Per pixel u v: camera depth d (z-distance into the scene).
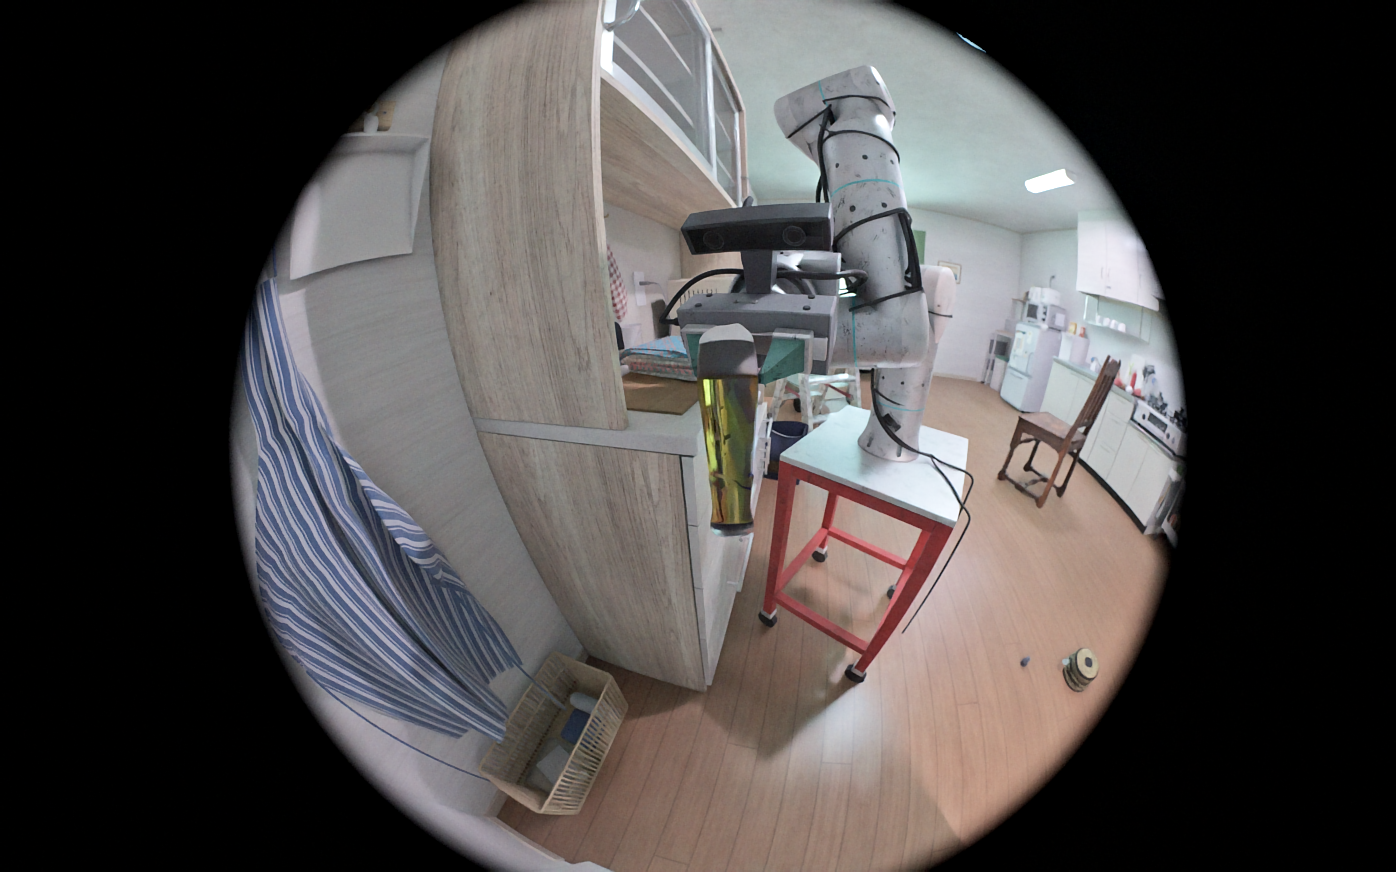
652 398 0.520
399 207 0.256
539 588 0.706
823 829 0.406
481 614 0.484
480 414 0.490
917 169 1.961
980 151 1.241
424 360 0.395
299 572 0.166
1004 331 3.170
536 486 0.532
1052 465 1.734
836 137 0.281
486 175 0.284
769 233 0.210
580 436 0.442
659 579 0.557
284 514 0.157
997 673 0.666
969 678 0.692
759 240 0.219
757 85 1.149
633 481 0.454
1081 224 1.229
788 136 0.361
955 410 2.785
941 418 2.602
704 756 0.632
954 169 1.711
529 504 0.567
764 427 1.545
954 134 1.175
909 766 0.508
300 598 0.166
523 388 0.431
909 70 0.708
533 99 0.222
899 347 0.332
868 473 0.606
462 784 0.336
